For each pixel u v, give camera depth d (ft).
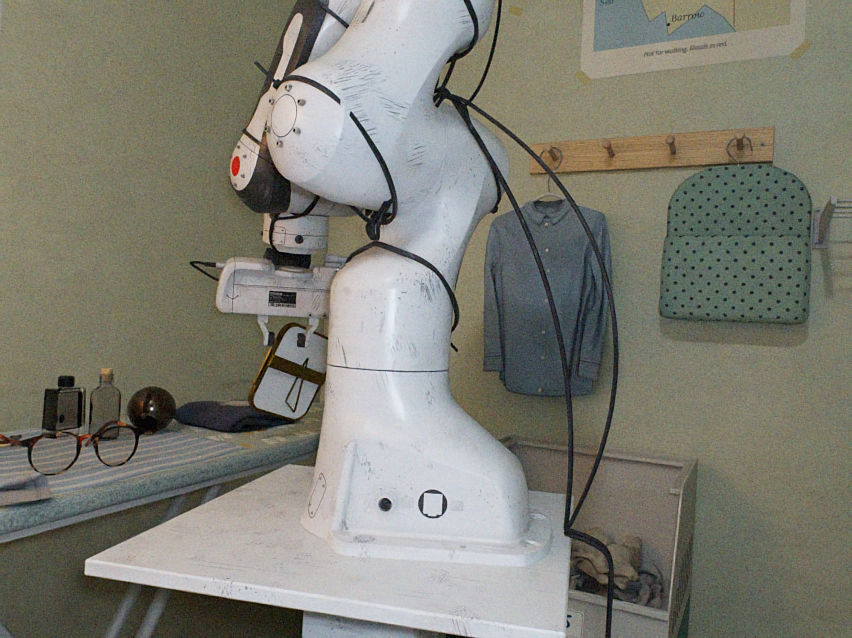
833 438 4.188
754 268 4.122
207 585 1.501
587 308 4.764
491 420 5.208
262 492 2.225
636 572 4.355
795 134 4.306
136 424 3.261
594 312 4.654
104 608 4.053
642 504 4.577
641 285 4.719
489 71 5.257
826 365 4.210
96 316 3.902
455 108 2.001
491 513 1.747
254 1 4.935
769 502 4.341
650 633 3.397
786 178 4.232
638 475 4.592
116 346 4.033
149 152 4.174
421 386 1.831
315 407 4.551
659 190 4.674
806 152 4.277
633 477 4.607
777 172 4.251
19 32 3.423
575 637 3.566
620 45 4.805
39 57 3.522
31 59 3.485
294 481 2.390
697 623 4.524
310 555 1.675
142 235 4.159
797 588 4.264
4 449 2.831
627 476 4.625
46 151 3.582
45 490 2.242
